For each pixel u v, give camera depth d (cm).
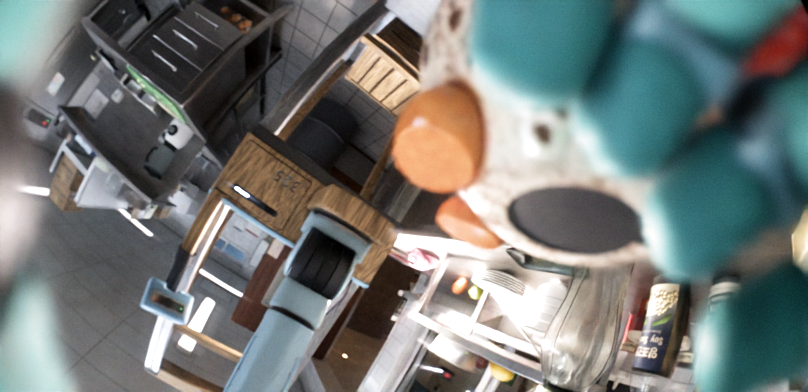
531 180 5.5
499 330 94.9
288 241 57.1
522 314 89.6
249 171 51.9
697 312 22.7
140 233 236.5
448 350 62.7
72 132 69.2
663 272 22.7
